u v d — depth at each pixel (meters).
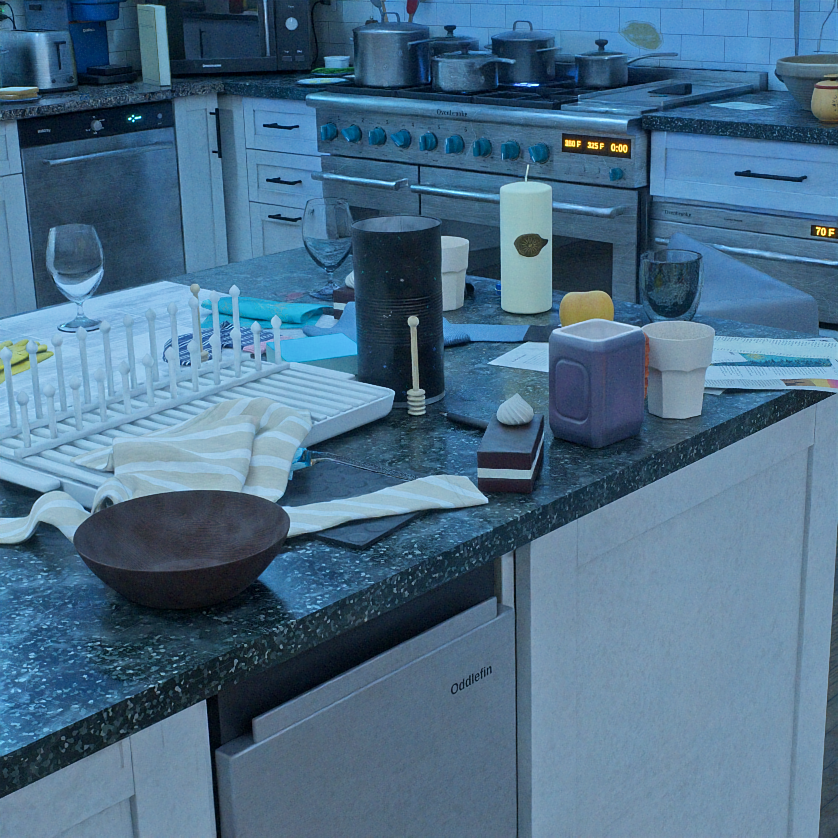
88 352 2.003
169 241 5.198
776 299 2.953
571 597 1.580
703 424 1.663
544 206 2.088
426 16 5.362
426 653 1.421
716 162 4.044
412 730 1.427
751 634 1.904
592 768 1.689
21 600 1.281
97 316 2.182
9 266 4.765
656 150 4.150
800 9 4.419
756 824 2.017
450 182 4.606
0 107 4.671
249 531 1.346
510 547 1.426
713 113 4.086
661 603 1.730
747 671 1.915
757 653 1.926
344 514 1.410
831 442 1.947
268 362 1.830
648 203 4.215
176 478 1.454
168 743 1.203
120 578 1.219
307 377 1.761
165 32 5.072
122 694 1.122
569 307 1.947
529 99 4.470
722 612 1.839
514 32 4.829
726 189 4.035
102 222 4.982
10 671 1.161
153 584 1.213
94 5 5.153
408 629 1.427
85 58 5.303
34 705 1.110
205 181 5.271
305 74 5.365
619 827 1.757
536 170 4.362
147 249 5.137
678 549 1.735
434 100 4.615
